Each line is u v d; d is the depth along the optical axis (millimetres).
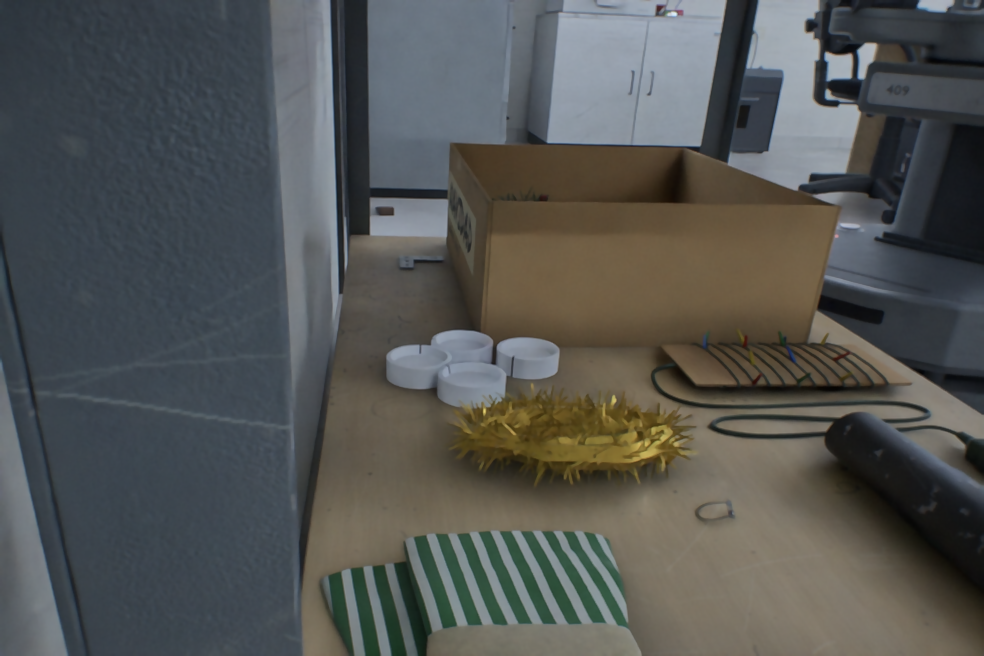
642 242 787
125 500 114
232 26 90
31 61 89
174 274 101
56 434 109
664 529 525
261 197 98
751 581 479
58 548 116
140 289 101
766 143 4245
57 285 100
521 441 559
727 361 776
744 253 805
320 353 1017
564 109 3784
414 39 2504
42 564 177
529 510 537
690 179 1166
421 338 833
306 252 824
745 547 511
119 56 90
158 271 101
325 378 1114
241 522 118
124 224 98
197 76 92
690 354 789
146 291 102
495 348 815
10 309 101
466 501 544
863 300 1110
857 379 742
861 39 1120
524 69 4246
